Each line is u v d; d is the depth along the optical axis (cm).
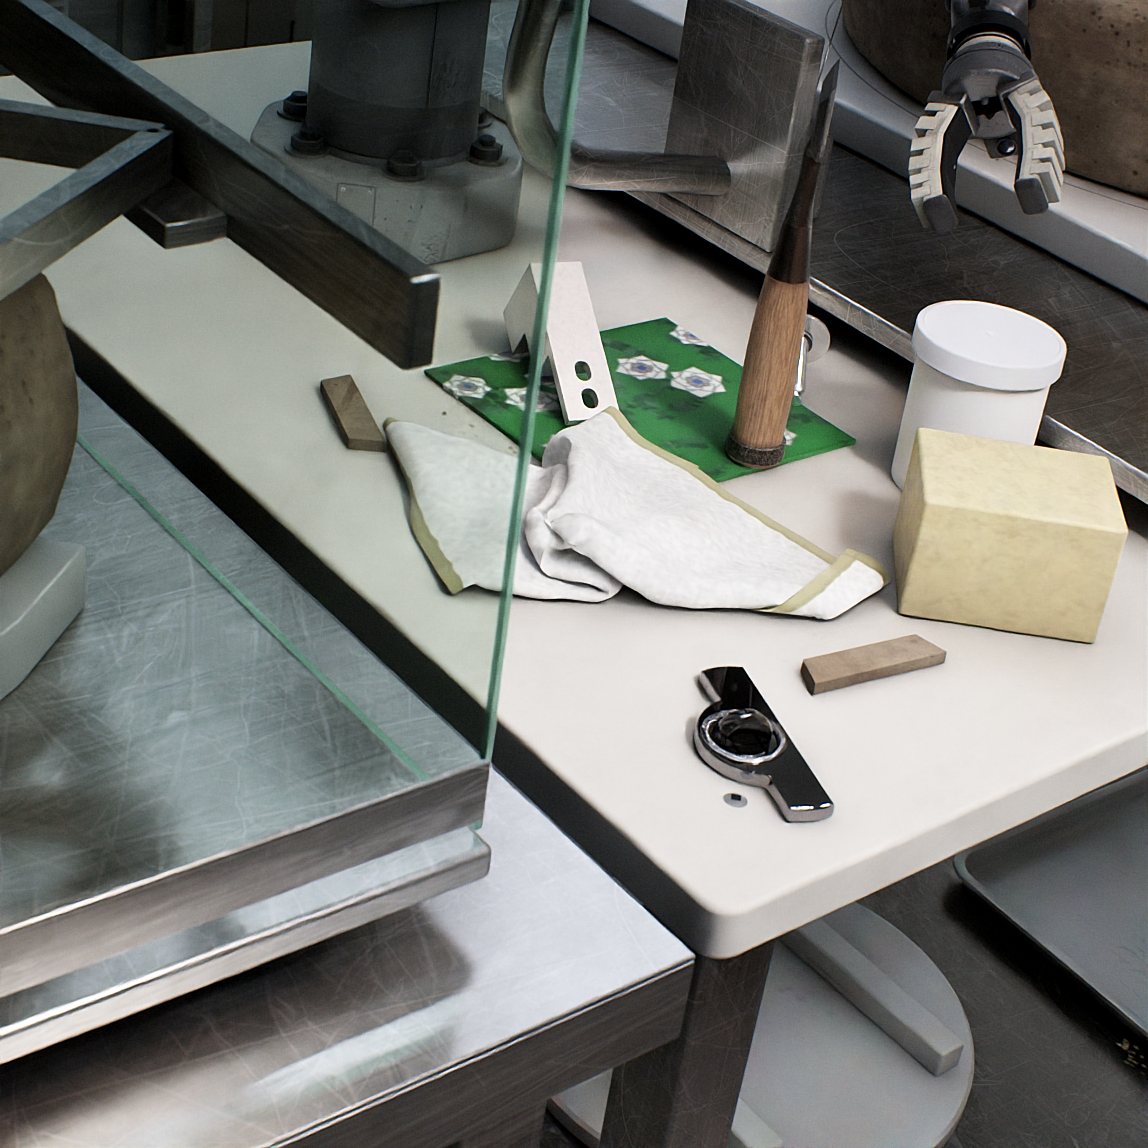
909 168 110.4
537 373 62.8
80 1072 64.4
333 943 71.0
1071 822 198.4
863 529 100.1
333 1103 64.8
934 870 191.5
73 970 63.4
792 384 101.3
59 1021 62.1
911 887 189.0
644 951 72.7
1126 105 123.4
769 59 114.8
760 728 82.6
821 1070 164.8
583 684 86.1
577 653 87.9
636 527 92.2
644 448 102.9
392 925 72.2
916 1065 166.6
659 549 92.0
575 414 104.1
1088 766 86.9
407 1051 67.1
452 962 71.0
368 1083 65.7
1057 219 123.3
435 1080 66.8
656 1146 87.3
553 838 77.3
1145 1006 178.4
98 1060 65.0
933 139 111.0
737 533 97.3
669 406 107.7
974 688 89.5
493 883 74.7
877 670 88.7
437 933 72.1
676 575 90.8
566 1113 157.9
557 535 91.1
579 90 138.7
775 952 176.2
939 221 109.0
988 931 185.1
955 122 111.4
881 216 126.1
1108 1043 174.5
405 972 70.3
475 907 73.5
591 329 106.5
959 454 94.6
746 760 81.7
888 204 128.0
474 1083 68.3
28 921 59.1
